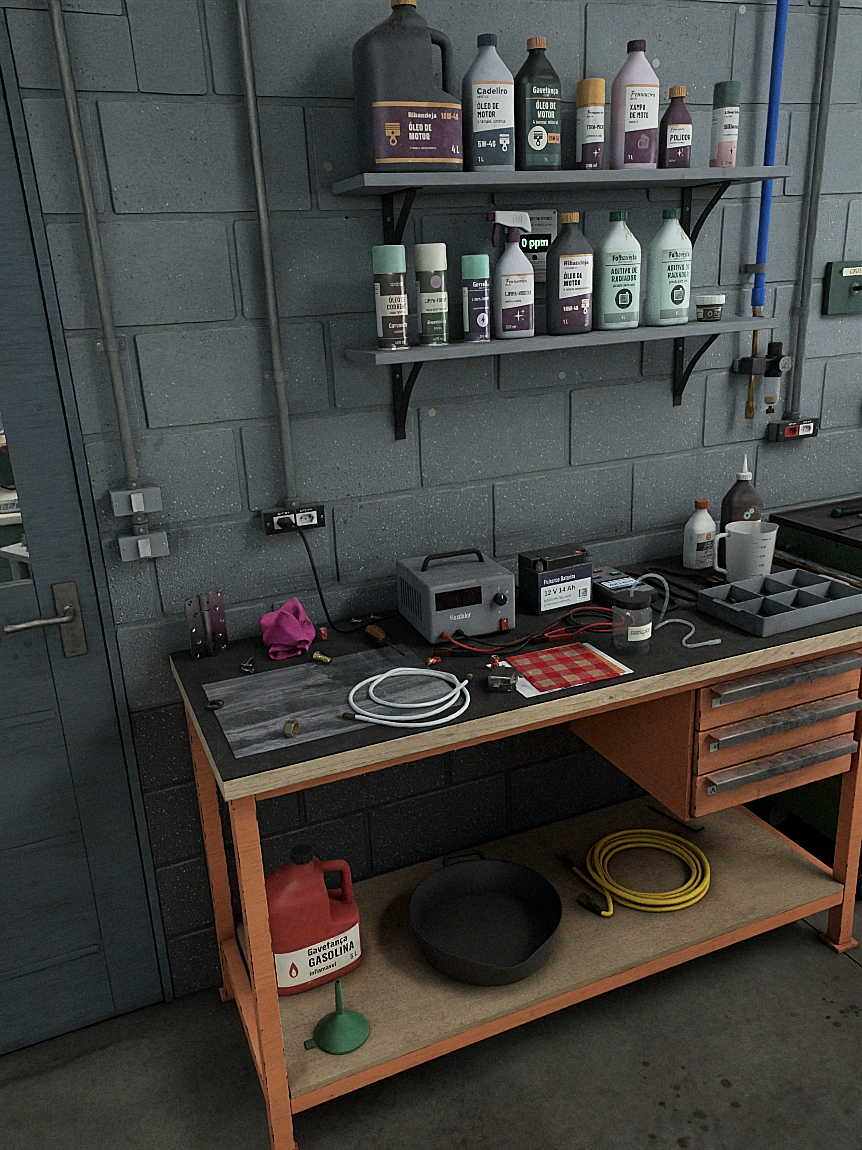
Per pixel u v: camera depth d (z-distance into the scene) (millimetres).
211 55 1718
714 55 2115
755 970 2257
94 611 1915
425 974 2028
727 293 2310
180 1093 2001
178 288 1804
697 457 2419
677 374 2315
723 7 2094
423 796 2379
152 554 1889
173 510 1921
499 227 2027
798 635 1918
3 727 1908
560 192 2061
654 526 2428
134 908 2144
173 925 2197
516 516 2252
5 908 2023
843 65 2256
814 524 2443
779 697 1991
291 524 1906
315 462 2012
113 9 1640
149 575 1939
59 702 1940
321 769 1541
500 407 2152
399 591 2089
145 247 1761
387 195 1888
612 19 1997
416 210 1948
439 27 1862
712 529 2322
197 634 1931
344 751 1549
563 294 1962
